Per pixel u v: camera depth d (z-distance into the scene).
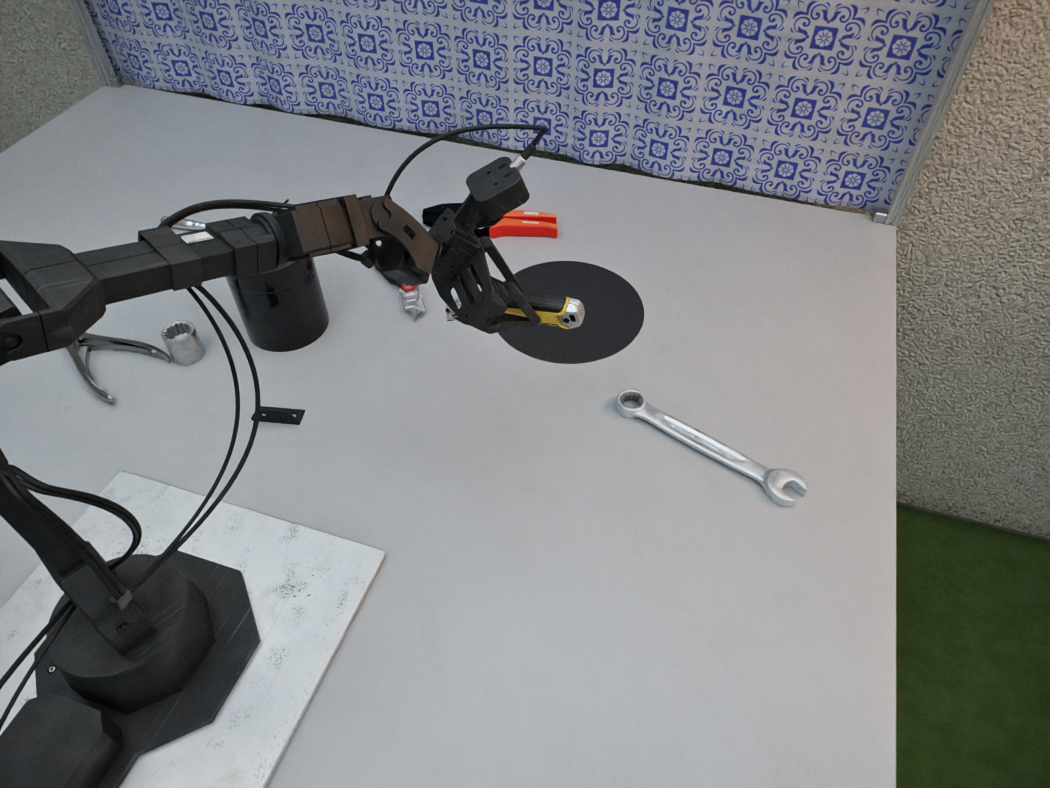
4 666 0.745
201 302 0.597
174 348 1.013
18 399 0.996
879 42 1.105
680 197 1.319
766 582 0.819
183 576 0.731
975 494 1.824
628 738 0.710
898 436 1.765
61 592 0.799
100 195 1.318
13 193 1.321
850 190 1.280
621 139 1.356
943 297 1.470
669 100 1.260
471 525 0.867
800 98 1.194
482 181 0.685
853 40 1.112
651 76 1.249
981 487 1.801
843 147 1.228
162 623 0.690
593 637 0.777
